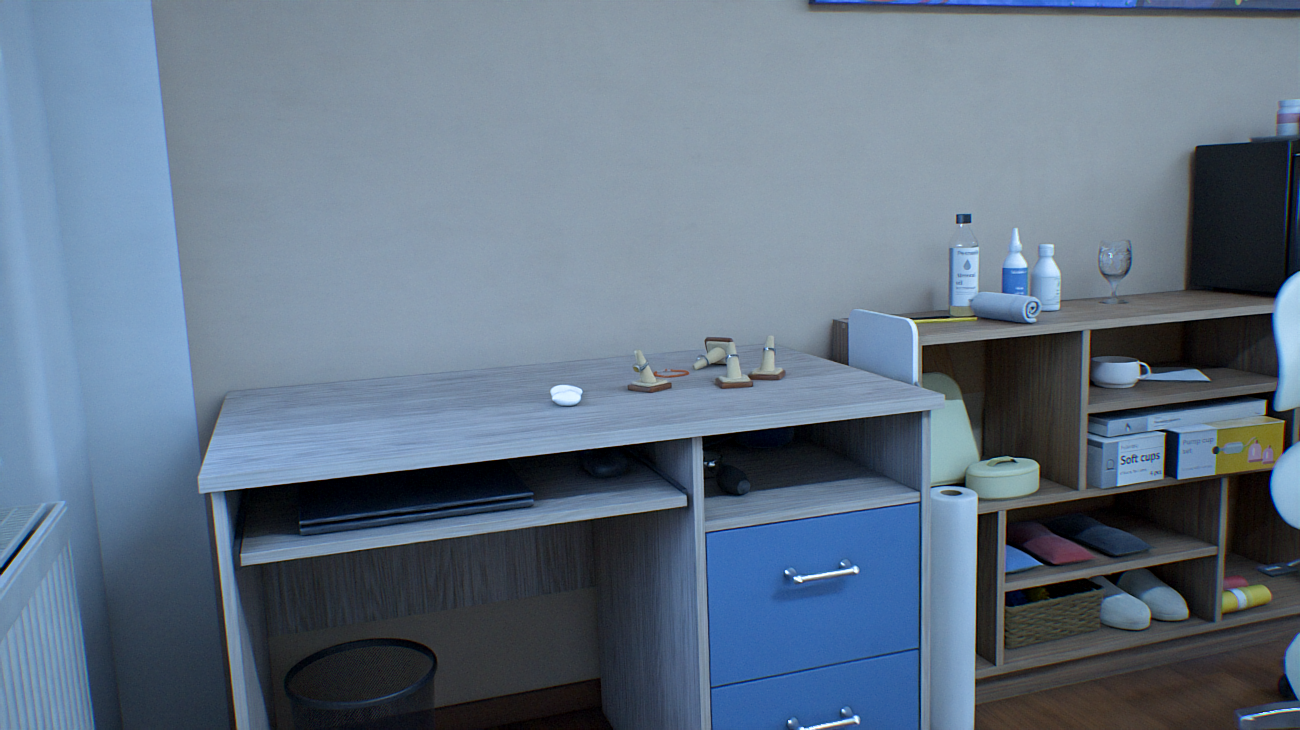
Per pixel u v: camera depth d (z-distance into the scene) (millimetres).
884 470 1836
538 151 2107
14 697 1167
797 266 2317
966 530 2018
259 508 1623
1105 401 2223
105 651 1924
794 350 2188
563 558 2207
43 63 1824
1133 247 2587
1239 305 2309
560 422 1597
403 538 1479
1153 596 2426
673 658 1771
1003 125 2427
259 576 1961
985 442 2510
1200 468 2281
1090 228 2541
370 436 1553
